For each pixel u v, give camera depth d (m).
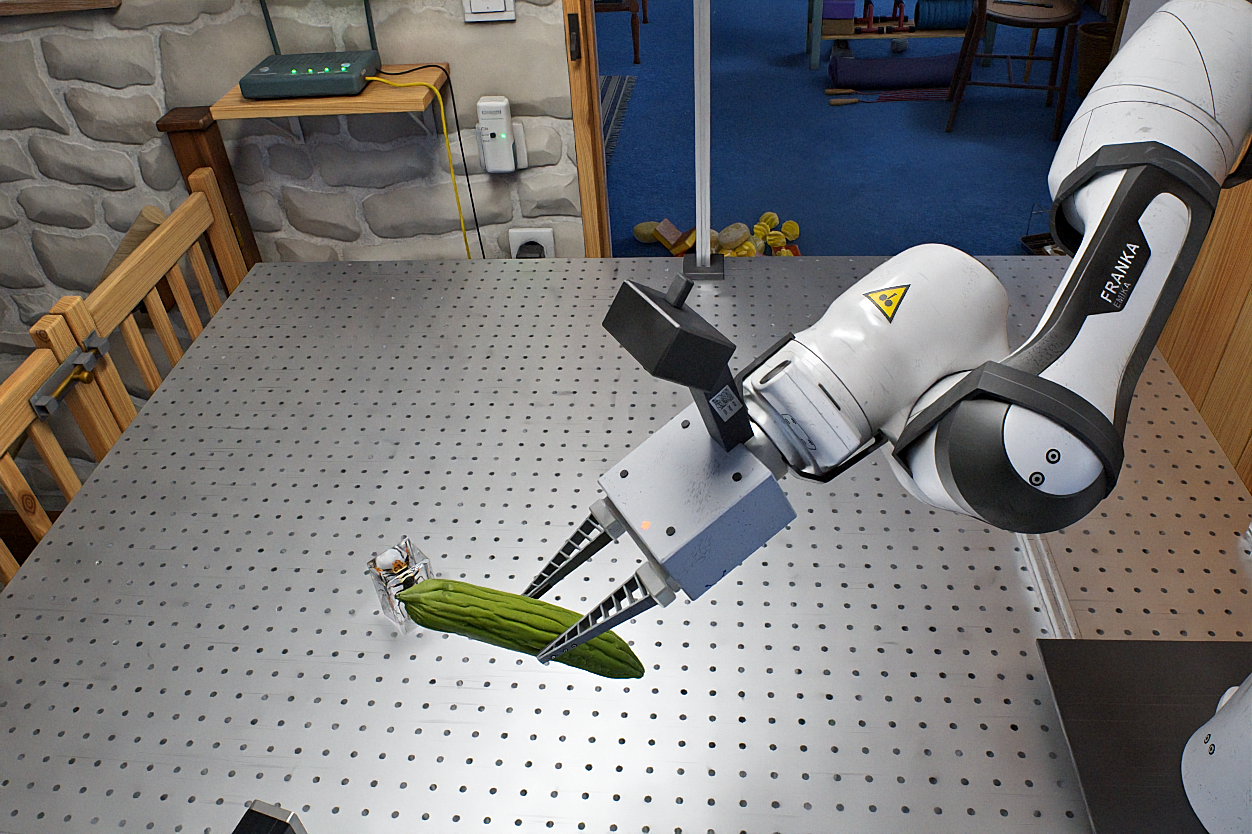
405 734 0.775
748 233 2.786
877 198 3.215
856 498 0.966
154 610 0.899
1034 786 0.704
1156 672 0.747
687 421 0.621
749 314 1.257
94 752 0.775
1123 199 0.537
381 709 0.796
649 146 3.690
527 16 1.424
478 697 0.801
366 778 0.745
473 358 1.212
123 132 1.599
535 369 1.184
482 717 0.785
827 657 0.812
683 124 3.855
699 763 0.739
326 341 1.266
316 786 0.741
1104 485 0.509
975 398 0.514
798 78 4.226
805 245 2.977
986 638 0.817
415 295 1.349
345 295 1.362
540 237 1.657
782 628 0.840
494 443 1.072
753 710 0.775
